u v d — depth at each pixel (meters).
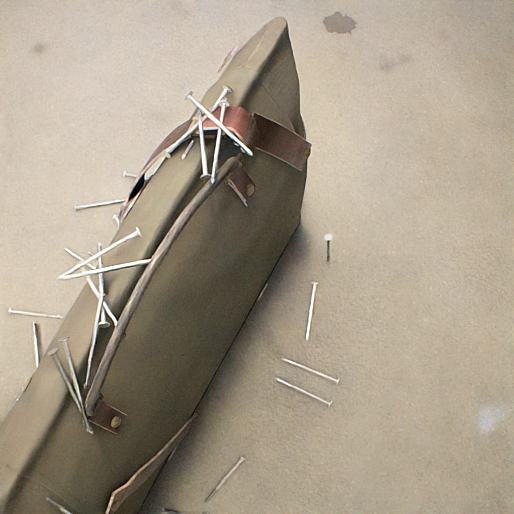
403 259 0.743
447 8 0.807
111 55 0.809
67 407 0.455
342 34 0.803
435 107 0.778
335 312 0.735
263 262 0.636
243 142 0.462
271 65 0.494
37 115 0.797
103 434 0.485
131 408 0.503
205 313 0.542
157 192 0.477
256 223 0.554
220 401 0.722
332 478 0.702
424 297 0.734
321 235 0.752
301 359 0.727
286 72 0.509
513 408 0.707
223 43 0.806
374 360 0.723
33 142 0.790
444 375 0.717
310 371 0.721
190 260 0.495
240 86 0.479
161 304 0.488
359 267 0.743
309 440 0.710
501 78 0.784
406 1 0.810
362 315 0.733
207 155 0.472
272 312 0.738
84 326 0.454
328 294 0.739
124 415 0.493
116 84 0.800
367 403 0.715
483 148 0.766
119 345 0.472
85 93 0.800
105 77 0.803
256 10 0.814
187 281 0.501
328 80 0.790
